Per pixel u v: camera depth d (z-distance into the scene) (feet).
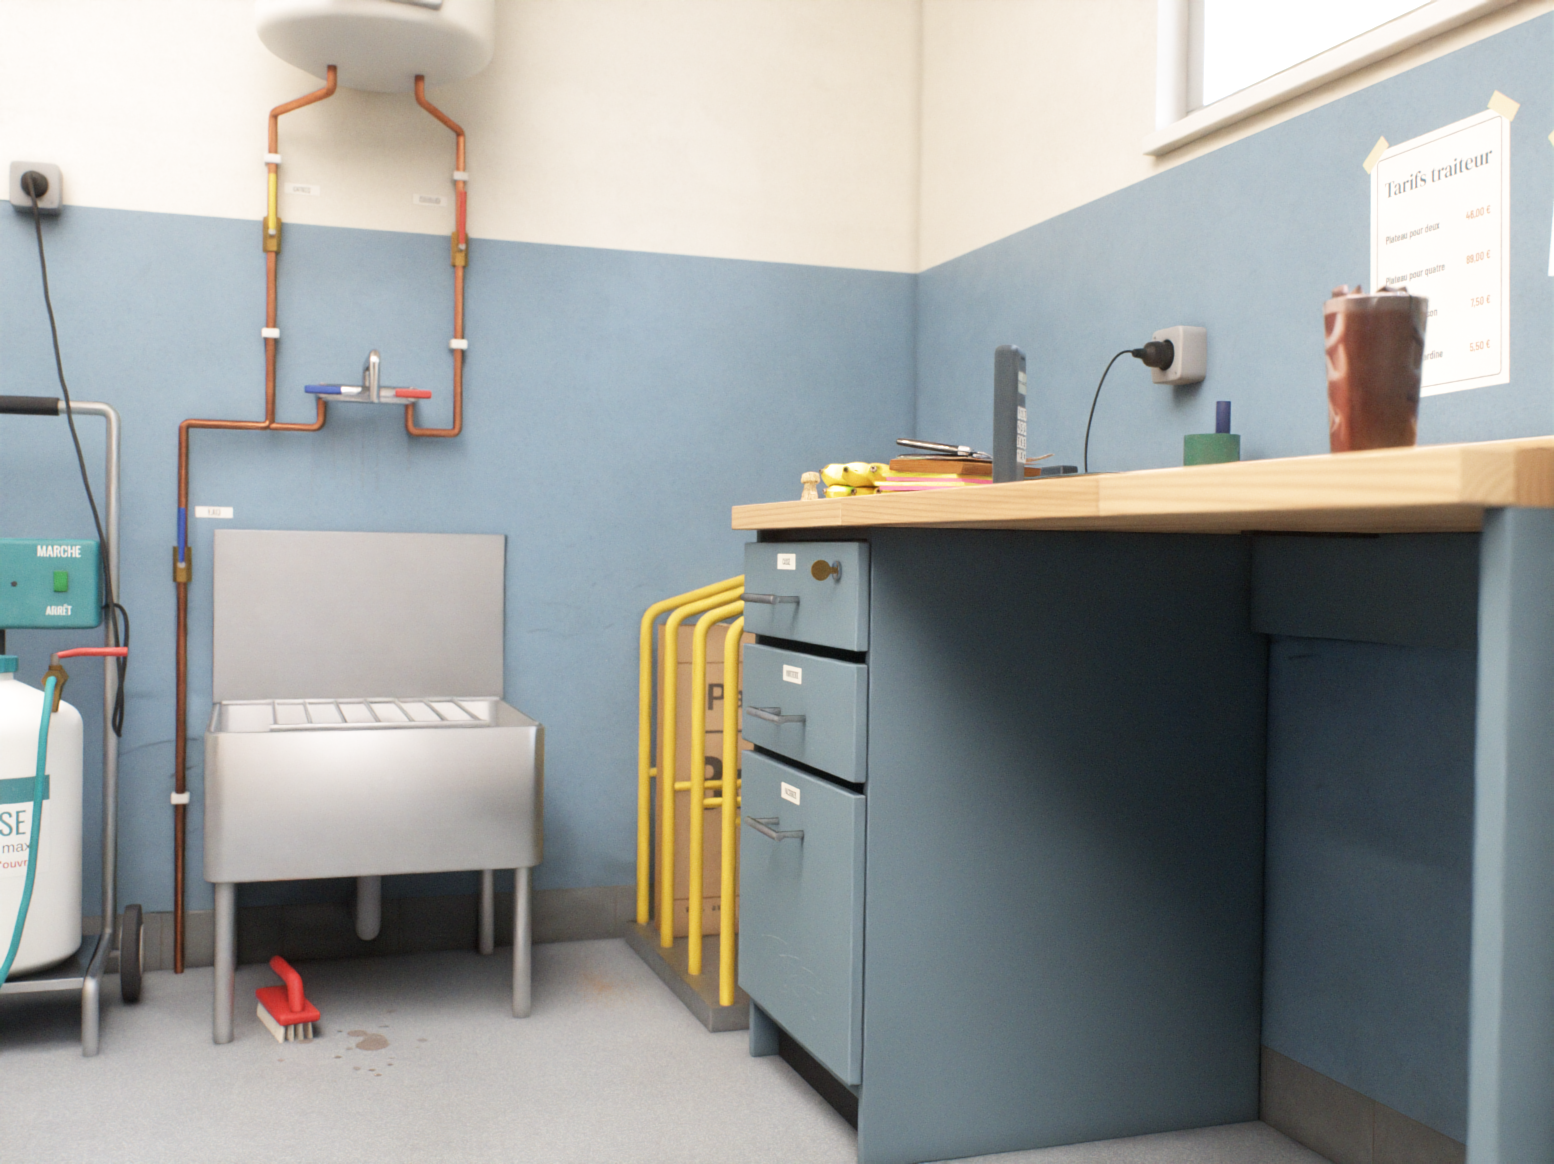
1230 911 6.426
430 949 9.036
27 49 8.241
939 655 5.964
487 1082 6.822
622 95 9.308
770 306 9.644
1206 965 6.393
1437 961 5.535
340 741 7.382
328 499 8.796
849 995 5.883
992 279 8.942
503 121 9.077
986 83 9.038
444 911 9.058
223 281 8.588
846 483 7.060
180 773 8.451
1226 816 6.410
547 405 9.197
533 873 9.227
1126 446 7.547
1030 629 6.092
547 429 9.200
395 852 7.477
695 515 9.512
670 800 8.695
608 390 9.317
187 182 8.516
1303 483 3.259
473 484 9.063
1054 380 8.235
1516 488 2.886
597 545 9.314
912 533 5.916
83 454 8.372
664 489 9.444
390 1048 7.267
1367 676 5.897
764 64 9.599
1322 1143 6.121
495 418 9.097
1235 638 6.407
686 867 8.937
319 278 8.755
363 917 8.121
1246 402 6.634
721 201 9.526
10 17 8.211
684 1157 6.008
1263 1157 6.094
